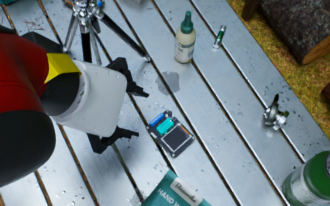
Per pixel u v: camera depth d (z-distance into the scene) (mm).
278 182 741
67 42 774
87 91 528
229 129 781
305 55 1539
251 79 825
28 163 344
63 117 543
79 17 600
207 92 812
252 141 772
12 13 883
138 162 753
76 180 739
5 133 315
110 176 742
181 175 744
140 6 894
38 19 876
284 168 752
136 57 842
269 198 729
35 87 454
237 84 820
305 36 1517
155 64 837
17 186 733
